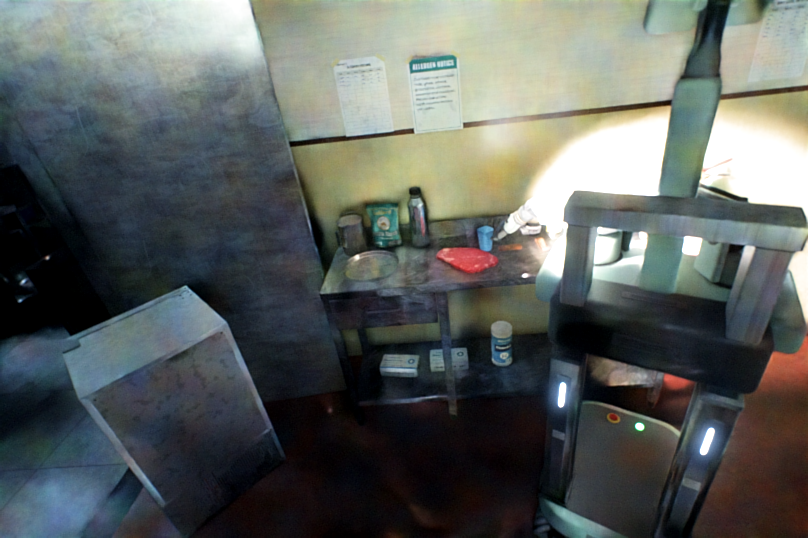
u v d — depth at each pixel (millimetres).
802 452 1757
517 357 2181
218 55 1476
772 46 1604
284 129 1644
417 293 1677
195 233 1800
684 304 967
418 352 2299
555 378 1164
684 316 933
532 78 1679
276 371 2228
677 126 833
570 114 1747
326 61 1658
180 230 1787
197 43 1453
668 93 1700
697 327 907
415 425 2094
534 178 1891
